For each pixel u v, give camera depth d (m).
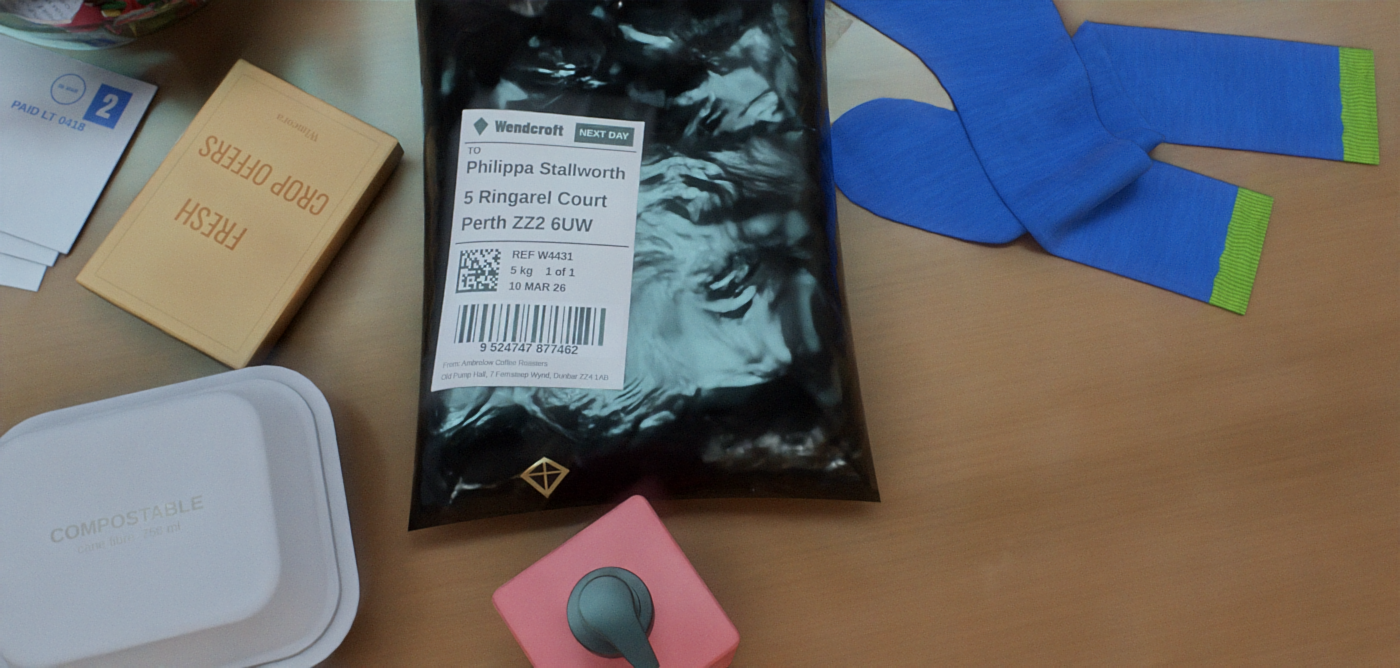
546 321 0.638
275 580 0.582
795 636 0.658
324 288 0.712
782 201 0.664
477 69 0.676
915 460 0.688
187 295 0.683
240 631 0.585
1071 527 0.678
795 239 0.657
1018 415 0.697
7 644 0.571
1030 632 0.661
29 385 0.692
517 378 0.631
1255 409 0.700
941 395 0.699
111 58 0.753
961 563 0.671
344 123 0.715
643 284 0.644
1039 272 0.722
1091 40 0.751
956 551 0.673
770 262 0.648
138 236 0.692
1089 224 0.729
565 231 0.647
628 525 0.546
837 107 0.752
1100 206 0.733
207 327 0.677
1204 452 0.692
